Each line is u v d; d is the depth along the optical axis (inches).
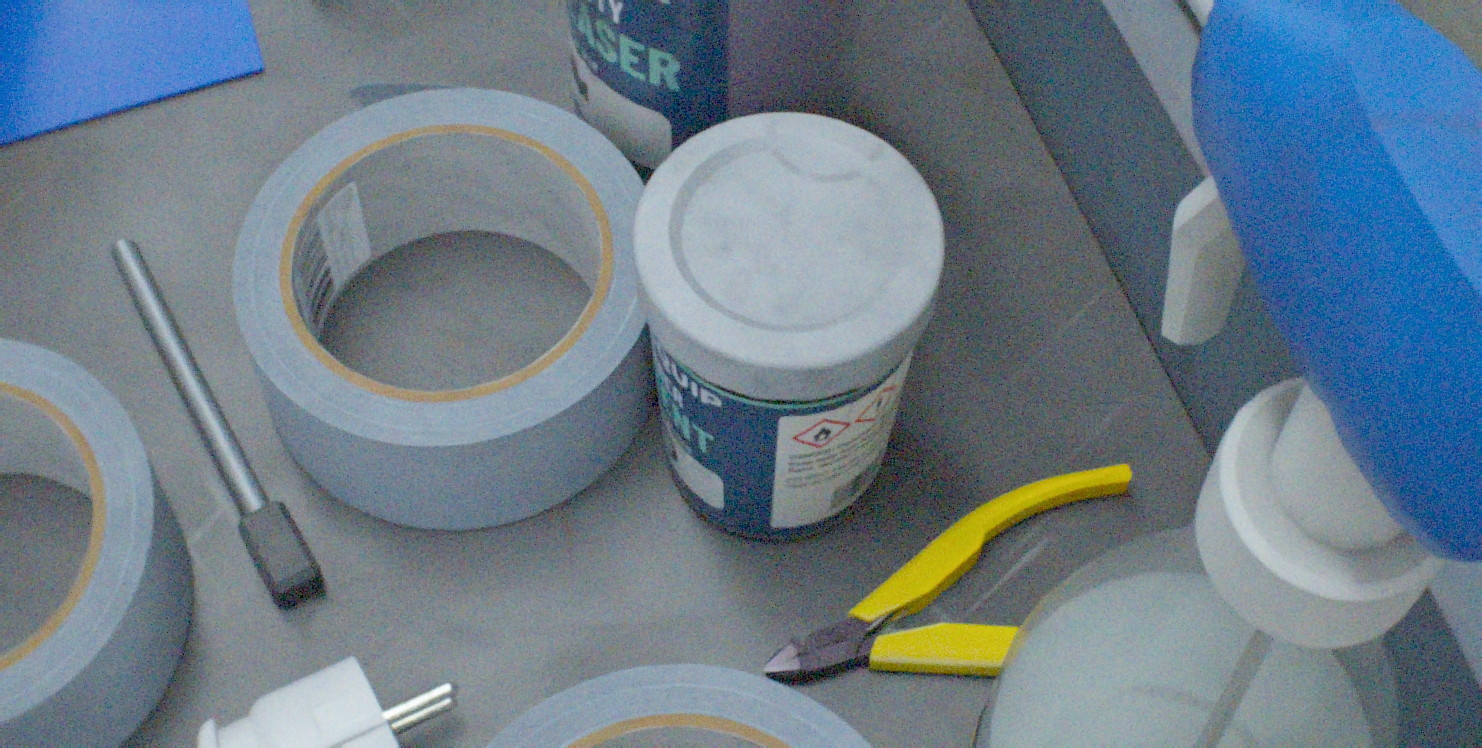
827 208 17.96
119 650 18.12
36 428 19.58
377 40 23.90
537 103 21.18
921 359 21.72
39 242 22.24
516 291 22.04
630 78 20.48
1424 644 17.39
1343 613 11.17
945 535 20.18
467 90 21.25
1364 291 9.45
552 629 19.95
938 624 19.65
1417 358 9.19
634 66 20.27
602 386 19.49
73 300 21.84
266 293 19.84
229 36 23.79
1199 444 21.25
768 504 19.59
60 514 20.43
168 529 19.15
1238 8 10.20
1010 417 21.37
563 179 20.86
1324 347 10.02
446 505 20.00
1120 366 21.74
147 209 22.51
